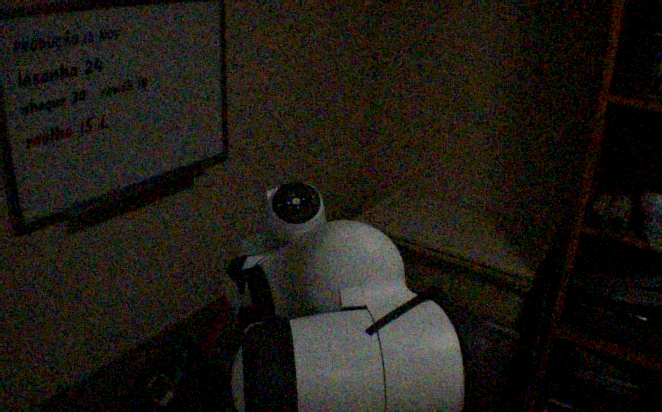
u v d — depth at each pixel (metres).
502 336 1.987
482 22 2.017
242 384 0.403
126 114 1.363
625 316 1.629
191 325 1.582
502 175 2.170
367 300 0.462
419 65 2.219
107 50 1.264
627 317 1.624
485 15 2.001
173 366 1.263
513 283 1.879
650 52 1.363
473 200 2.276
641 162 1.673
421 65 2.214
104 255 1.428
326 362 0.399
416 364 0.405
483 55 2.057
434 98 2.229
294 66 1.895
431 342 0.417
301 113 2.000
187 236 1.677
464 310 0.457
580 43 1.843
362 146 2.429
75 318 1.392
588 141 1.937
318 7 1.916
